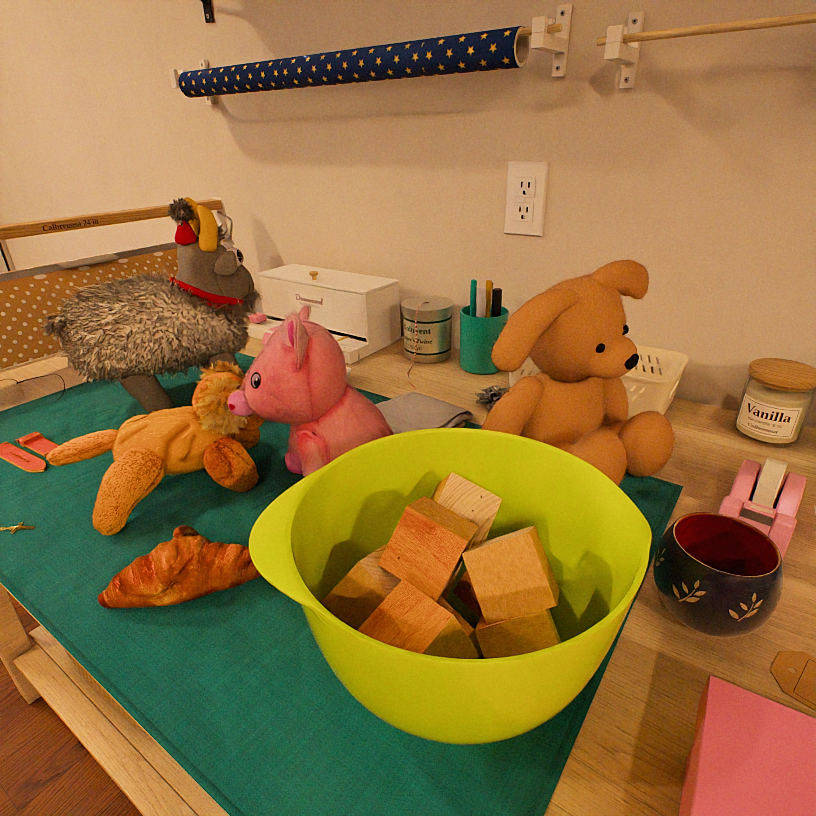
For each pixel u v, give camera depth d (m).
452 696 0.282
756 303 0.749
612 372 0.576
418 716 0.303
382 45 0.833
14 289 0.893
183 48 1.196
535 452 0.456
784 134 0.662
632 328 0.861
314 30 0.986
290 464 0.656
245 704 0.402
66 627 0.470
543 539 0.466
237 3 1.063
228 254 0.788
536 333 0.549
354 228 1.112
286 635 0.457
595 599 0.400
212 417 0.593
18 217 2.035
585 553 0.424
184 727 0.387
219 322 0.815
